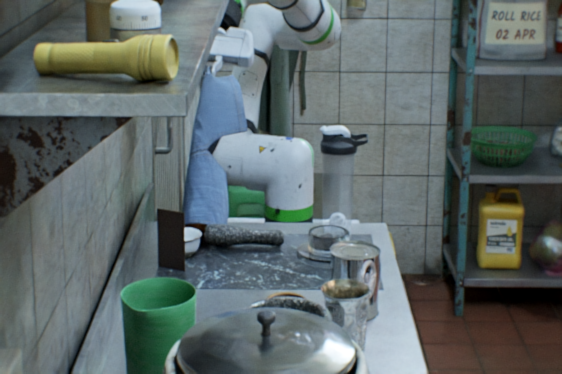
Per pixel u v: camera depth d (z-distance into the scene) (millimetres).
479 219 4311
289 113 4337
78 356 1707
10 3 1320
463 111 4457
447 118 4441
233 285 2240
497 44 4073
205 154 2484
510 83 4428
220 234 2431
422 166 4515
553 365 3818
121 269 2080
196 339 1470
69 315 1698
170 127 2812
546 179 4082
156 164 2987
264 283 2252
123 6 1228
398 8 4356
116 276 2028
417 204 4554
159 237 2320
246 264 2354
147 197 2490
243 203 4230
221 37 2528
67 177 1677
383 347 1967
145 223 2444
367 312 2067
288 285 2242
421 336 4039
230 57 2508
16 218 1355
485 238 4249
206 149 2484
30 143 1195
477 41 4134
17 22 1355
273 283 2252
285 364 1393
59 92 1087
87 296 1855
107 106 1087
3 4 1287
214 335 1473
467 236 4588
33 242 1448
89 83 1130
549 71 3983
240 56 2491
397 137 4485
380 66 4413
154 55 1116
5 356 1231
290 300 1892
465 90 4009
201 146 2485
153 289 1738
